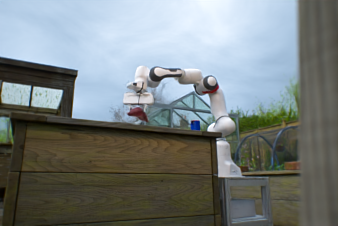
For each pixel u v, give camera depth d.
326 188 0.074
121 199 1.210
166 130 1.365
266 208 1.709
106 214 1.166
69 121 1.161
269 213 1.702
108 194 1.189
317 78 0.086
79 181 1.148
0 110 6.153
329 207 0.072
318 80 0.086
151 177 1.298
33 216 1.043
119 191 1.214
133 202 1.231
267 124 8.725
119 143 1.266
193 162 1.424
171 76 1.809
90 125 1.199
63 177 1.123
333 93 0.080
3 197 5.795
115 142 1.259
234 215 1.637
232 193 2.894
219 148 1.852
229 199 1.557
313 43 0.092
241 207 1.681
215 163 1.480
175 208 1.317
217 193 1.442
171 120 5.628
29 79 4.591
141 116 1.782
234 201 1.662
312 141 0.082
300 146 0.085
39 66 4.651
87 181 1.162
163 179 1.324
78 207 1.122
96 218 1.144
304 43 0.095
